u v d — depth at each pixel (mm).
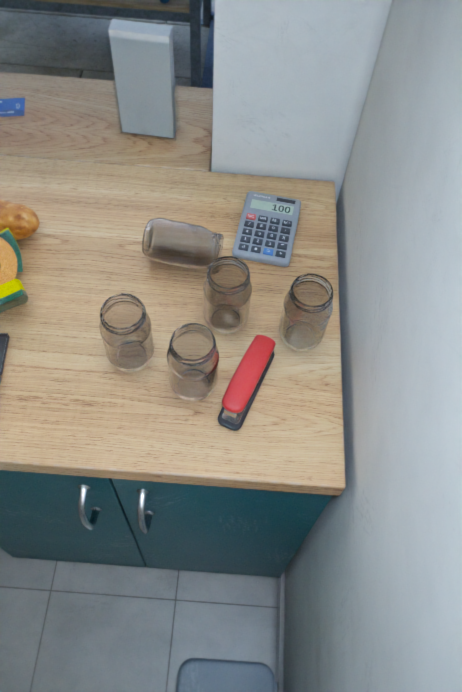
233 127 1047
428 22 659
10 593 1570
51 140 1157
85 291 980
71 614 1551
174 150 1158
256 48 918
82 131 1174
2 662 1489
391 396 691
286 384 909
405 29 757
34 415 865
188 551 1324
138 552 1368
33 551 1437
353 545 822
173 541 1249
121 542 1289
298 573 1320
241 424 864
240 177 1128
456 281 517
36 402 876
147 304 972
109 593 1581
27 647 1508
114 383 897
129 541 1276
